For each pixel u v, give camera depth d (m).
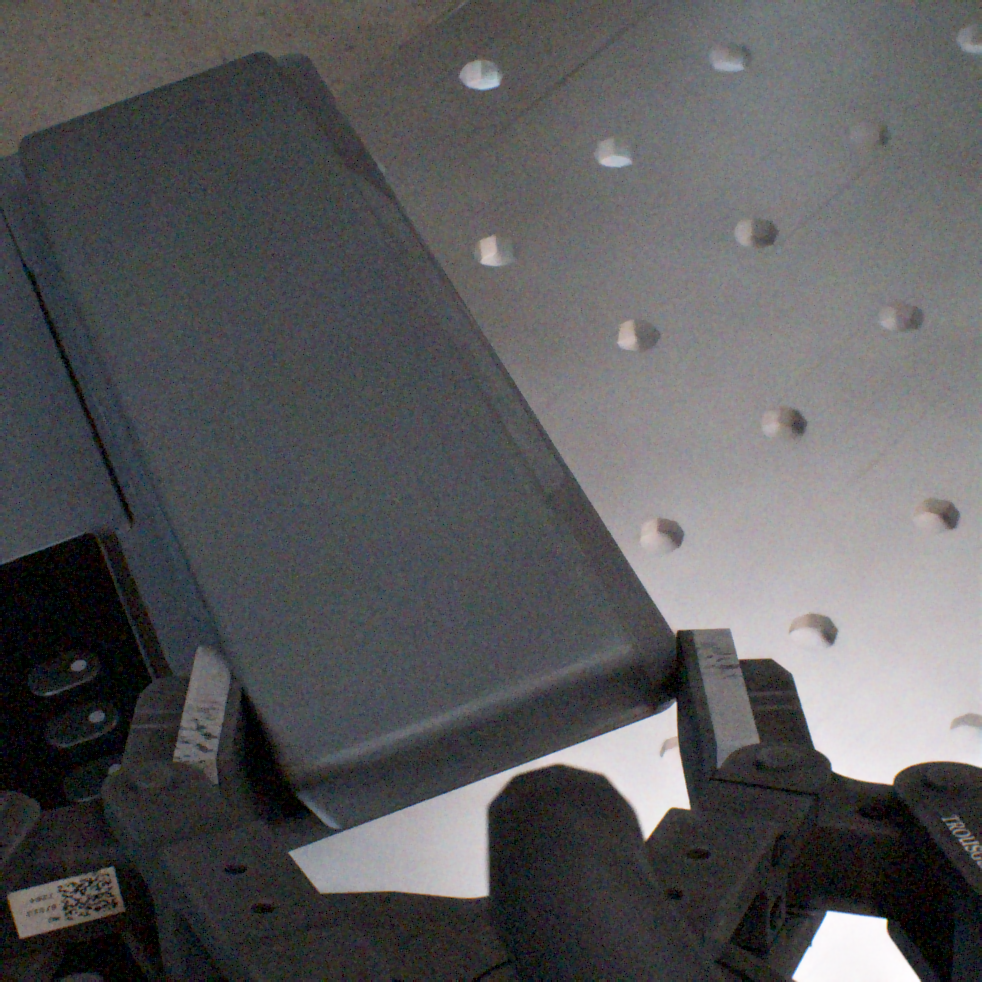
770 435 0.704
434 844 0.639
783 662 0.659
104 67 1.826
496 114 0.746
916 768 0.287
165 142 0.402
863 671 0.657
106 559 0.371
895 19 0.757
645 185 0.732
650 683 0.316
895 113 0.741
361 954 0.240
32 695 0.356
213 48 1.830
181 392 0.352
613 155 0.751
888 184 0.729
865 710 0.652
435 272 0.401
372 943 0.256
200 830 0.277
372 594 0.318
